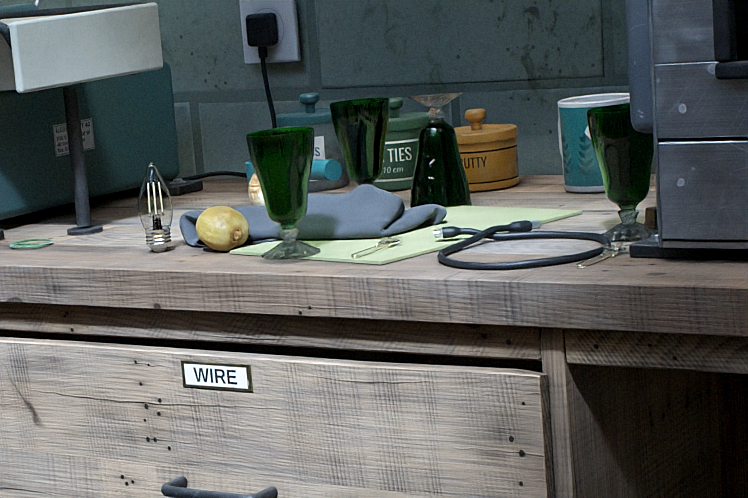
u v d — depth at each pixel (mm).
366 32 2526
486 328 1800
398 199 2056
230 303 1950
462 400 1809
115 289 2038
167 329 2033
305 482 1939
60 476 2143
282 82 2623
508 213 2101
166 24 2720
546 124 2398
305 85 2602
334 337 1906
